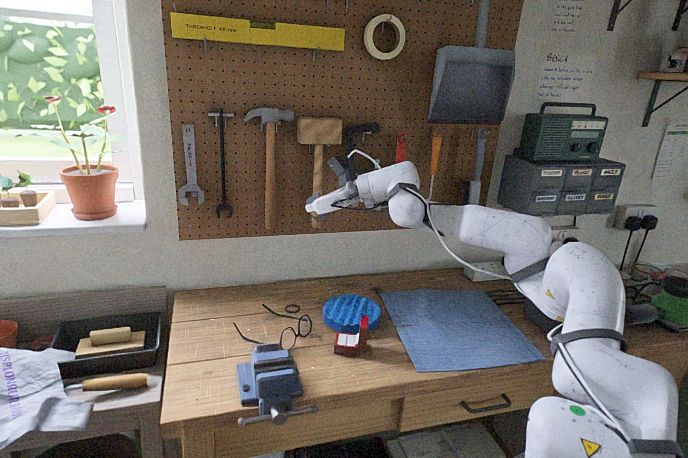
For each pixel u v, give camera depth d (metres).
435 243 1.482
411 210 0.963
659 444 0.580
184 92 1.083
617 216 1.664
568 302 0.828
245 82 1.115
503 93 1.270
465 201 1.375
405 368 0.996
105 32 1.184
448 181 1.385
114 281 1.217
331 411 0.970
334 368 0.980
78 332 1.173
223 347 1.026
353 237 1.384
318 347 1.047
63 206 1.238
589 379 0.665
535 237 0.875
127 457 1.306
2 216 1.078
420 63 1.229
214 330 1.086
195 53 1.061
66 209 1.218
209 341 1.044
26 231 1.084
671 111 1.578
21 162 1.232
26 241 1.121
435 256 1.501
